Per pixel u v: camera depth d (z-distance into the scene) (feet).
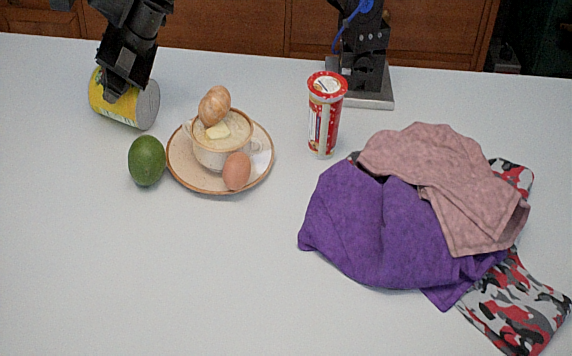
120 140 3.171
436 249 2.490
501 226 2.549
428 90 3.685
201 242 2.669
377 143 2.966
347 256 2.575
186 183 2.862
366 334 2.360
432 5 5.733
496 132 3.397
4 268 2.510
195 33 6.007
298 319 2.393
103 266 2.543
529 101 3.646
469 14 5.767
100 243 2.636
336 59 3.797
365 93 3.526
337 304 2.458
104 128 3.239
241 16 5.881
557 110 3.589
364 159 2.890
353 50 3.366
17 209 2.763
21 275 2.488
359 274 2.526
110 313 2.372
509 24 6.588
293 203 2.885
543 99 3.670
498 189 2.632
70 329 2.311
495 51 6.239
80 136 3.177
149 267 2.550
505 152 3.266
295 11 5.825
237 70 3.748
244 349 2.281
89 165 3.012
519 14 6.317
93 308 2.386
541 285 2.539
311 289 2.507
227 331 2.335
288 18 5.870
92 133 3.202
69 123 3.254
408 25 5.854
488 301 2.483
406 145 2.916
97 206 2.803
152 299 2.430
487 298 2.495
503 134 3.386
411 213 2.521
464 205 2.580
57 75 3.589
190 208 2.823
